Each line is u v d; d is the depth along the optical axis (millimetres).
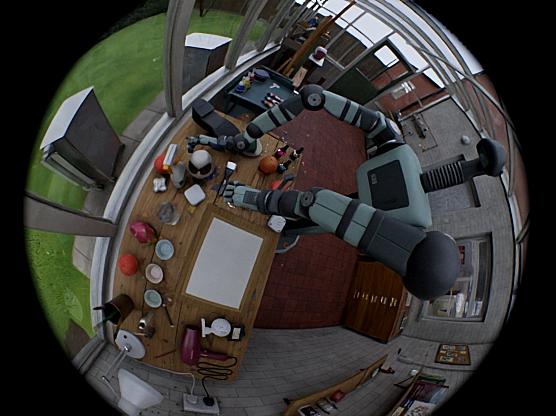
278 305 1441
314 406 292
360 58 1521
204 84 636
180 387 268
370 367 477
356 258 2092
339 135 2443
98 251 318
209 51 623
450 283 76
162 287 435
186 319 448
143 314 364
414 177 300
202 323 426
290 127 1914
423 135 1846
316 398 308
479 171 119
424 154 1830
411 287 116
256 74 739
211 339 470
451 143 1228
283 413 246
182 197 530
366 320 1429
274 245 673
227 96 652
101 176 700
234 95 624
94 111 323
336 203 220
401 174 325
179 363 364
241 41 505
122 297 311
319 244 1796
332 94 323
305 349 1012
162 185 482
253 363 689
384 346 990
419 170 317
